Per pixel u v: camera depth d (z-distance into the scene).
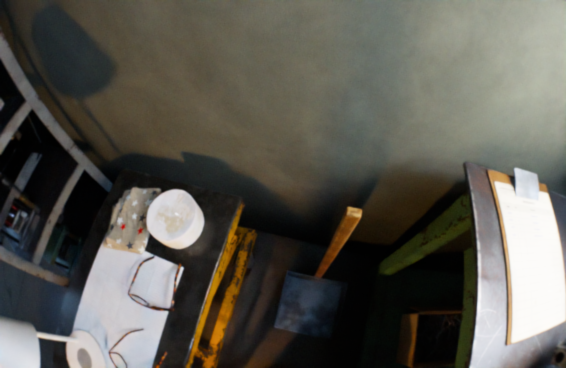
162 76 0.454
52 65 0.451
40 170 0.780
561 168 0.307
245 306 0.967
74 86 0.530
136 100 0.541
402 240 0.861
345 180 0.622
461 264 0.965
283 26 0.317
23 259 0.484
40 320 0.773
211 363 0.658
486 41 0.221
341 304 0.895
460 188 0.512
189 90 0.478
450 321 0.651
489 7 0.177
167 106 0.539
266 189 0.775
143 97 0.526
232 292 0.809
